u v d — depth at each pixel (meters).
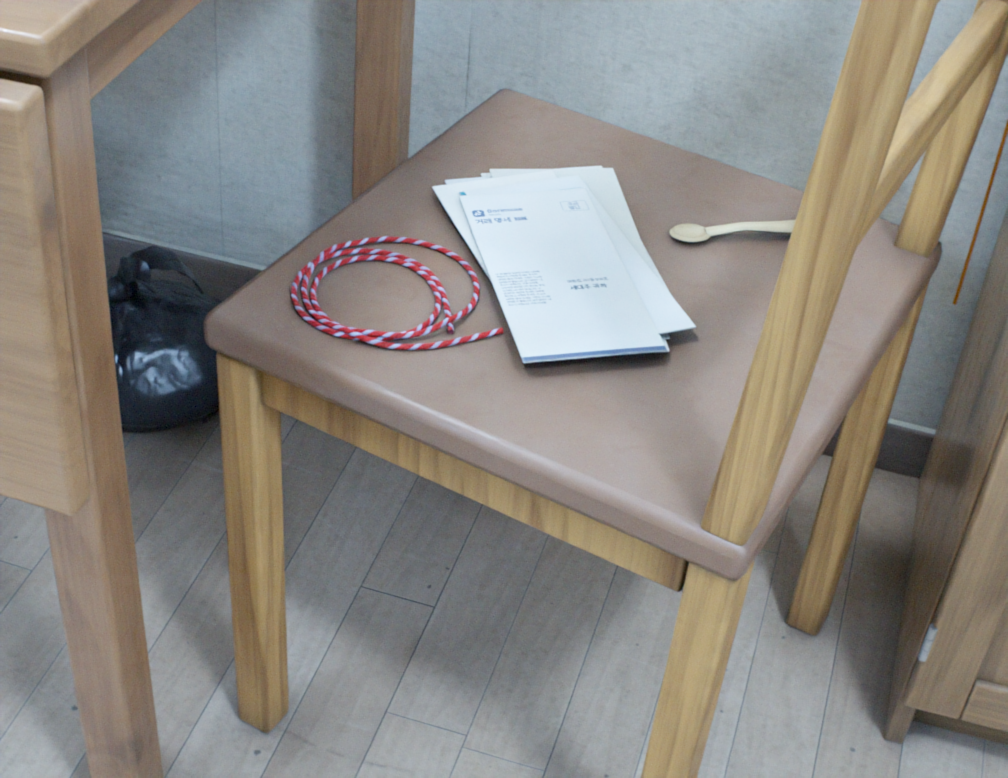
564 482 0.950
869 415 1.279
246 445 1.103
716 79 1.443
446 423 0.979
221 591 1.434
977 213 1.443
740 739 1.344
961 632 1.226
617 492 0.939
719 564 0.919
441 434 0.983
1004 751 1.352
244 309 1.053
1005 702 1.258
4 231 0.779
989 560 1.174
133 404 1.560
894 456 1.632
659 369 1.037
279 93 1.596
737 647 1.430
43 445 0.869
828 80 1.409
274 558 1.192
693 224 1.171
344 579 1.460
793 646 1.436
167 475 1.552
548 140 1.267
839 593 1.496
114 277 1.568
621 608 1.459
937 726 1.368
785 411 0.840
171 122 1.658
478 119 1.286
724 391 1.024
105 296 0.938
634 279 1.099
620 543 0.973
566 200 1.172
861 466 1.311
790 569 1.517
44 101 0.812
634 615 1.453
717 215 1.196
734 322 1.086
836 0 1.361
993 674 1.251
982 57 1.006
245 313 1.049
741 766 1.321
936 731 1.366
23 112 0.732
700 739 1.035
